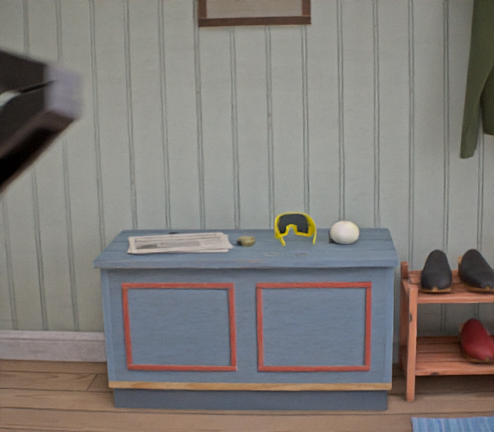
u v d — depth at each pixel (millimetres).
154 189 2842
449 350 2696
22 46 2781
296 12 2684
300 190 2805
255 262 2420
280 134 2774
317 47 2709
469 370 2536
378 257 2414
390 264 2390
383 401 2517
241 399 2551
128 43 2757
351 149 2766
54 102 335
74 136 2829
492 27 2500
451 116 2718
